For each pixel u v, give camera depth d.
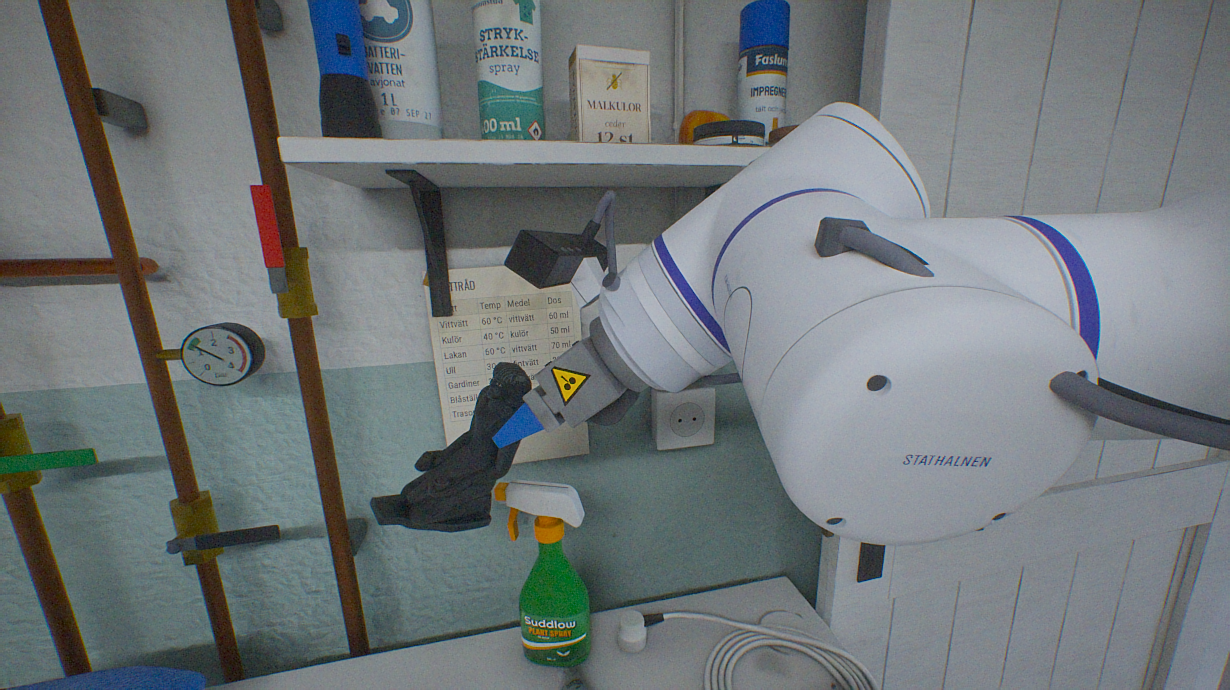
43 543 0.518
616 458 0.722
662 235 0.321
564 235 0.355
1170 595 0.917
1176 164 0.674
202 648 0.646
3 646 0.591
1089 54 0.595
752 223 0.241
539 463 0.697
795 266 0.188
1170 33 0.620
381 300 0.600
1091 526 0.783
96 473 0.572
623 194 0.637
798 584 0.859
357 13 0.387
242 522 0.620
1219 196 0.171
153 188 0.522
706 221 0.295
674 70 0.617
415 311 0.612
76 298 0.530
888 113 0.524
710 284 0.277
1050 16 0.568
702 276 0.286
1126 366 0.172
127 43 0.492
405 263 0.598
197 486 0.545
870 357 0.136
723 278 0.245
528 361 0.653
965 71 0.556
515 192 0.607
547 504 0.532
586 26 0.583
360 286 0.591
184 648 0.640
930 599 0.746
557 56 0.584
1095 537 0.793
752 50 0.544
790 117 0.664
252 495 0.618
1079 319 0.170
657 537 0.770
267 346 0.582
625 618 0.598
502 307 0.630
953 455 0.149
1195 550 0.893
